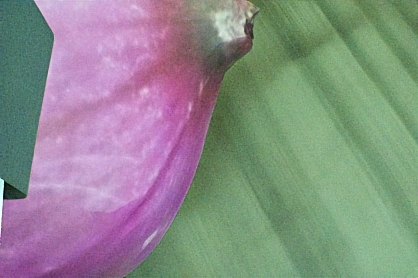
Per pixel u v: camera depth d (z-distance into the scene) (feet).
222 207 0.353
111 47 0.250
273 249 0.333
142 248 0.305
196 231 0.354
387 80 0.343
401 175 0.321
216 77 0.304
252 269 0.334
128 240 0.284
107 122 0.251
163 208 0.296
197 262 0.347
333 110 0.349
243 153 0.360
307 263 0.324
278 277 0.327
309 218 0.332
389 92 0.340
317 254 0.323
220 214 0.352
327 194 0.333
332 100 0.351
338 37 0.364
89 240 0.264
